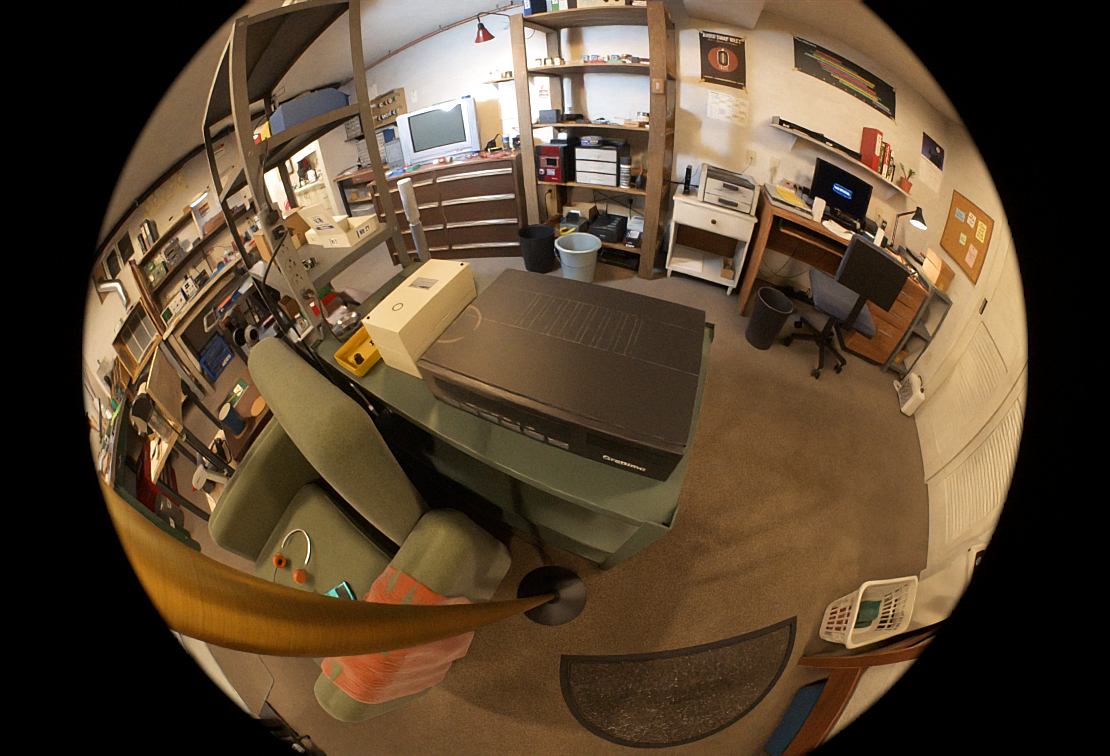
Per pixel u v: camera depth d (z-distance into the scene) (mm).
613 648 656
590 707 484
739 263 1695
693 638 634
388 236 724
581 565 886
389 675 263
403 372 520
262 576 420
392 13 749
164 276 909
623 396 355
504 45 1429
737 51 903
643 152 1787
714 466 1093
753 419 1217
